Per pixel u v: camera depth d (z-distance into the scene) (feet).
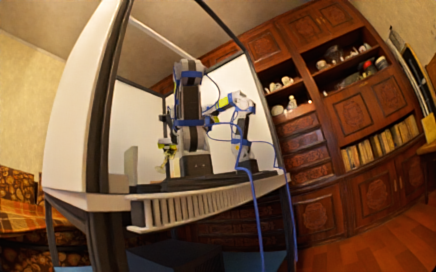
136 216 0.564
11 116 4.064
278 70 6.143
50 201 1.381
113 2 1.270
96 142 0.649
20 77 4.699
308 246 2.906
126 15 1.063
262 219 3.931
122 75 8.623
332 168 3.479
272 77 6.538
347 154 3.474
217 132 4.108
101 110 0.724
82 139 0.598
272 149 3.163
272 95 5.464
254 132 3.519
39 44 5.473
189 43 7.353
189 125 1.623
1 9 3.105
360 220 2.339
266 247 3.505
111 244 0.517
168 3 5.451
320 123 4.038
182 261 1.601
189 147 1.590
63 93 1.655
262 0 5.571
